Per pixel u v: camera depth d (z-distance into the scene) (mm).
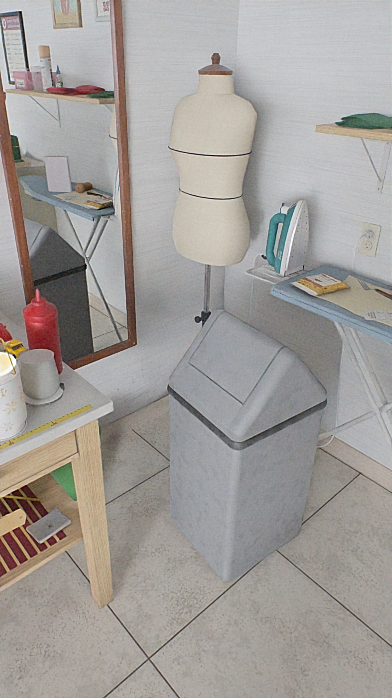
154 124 1781
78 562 1707
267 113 1890
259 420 1336
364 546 1785
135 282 2008
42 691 1357
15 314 1700
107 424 2216
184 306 2261
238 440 1327
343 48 1594
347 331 1941
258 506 1534
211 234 1763
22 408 1062
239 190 1741
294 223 1676
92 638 1484
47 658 1432
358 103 1615
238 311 2377
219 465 1432
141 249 1963
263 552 1692
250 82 1902
